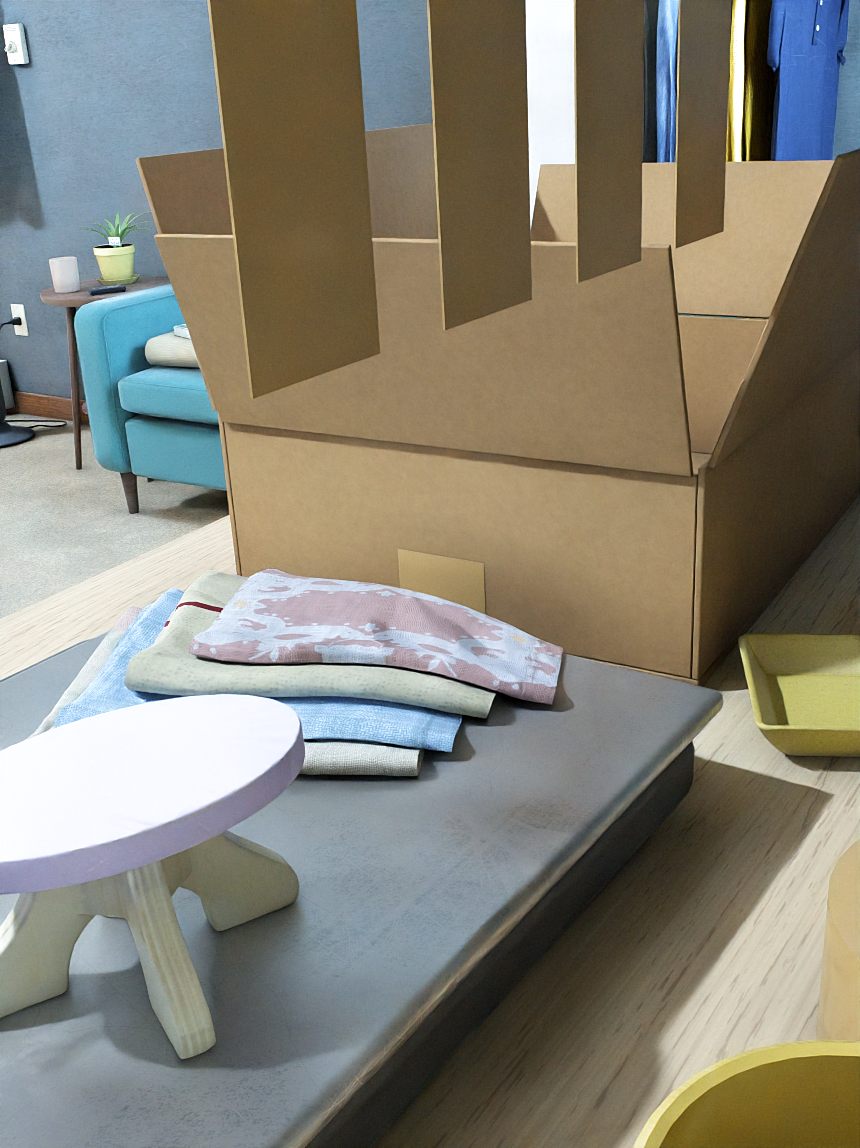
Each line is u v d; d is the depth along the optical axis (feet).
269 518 2.110
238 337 1.927
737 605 1.898
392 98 11.134
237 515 2.146
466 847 1.206
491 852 1.197
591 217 1.275
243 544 2.163
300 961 1.063
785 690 1.751
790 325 1.645
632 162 1.335
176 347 10.609
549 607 1.876
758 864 1.406
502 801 1.279
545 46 10.137
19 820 0.957
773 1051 0.719
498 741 1.394
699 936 1.296
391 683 1.427
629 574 1.784
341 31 0.897
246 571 2.182
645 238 2.781
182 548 2.469
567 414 1.706
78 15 12.809
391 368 1.811
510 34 1.089
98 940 1.104
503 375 1.717
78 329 10.818
